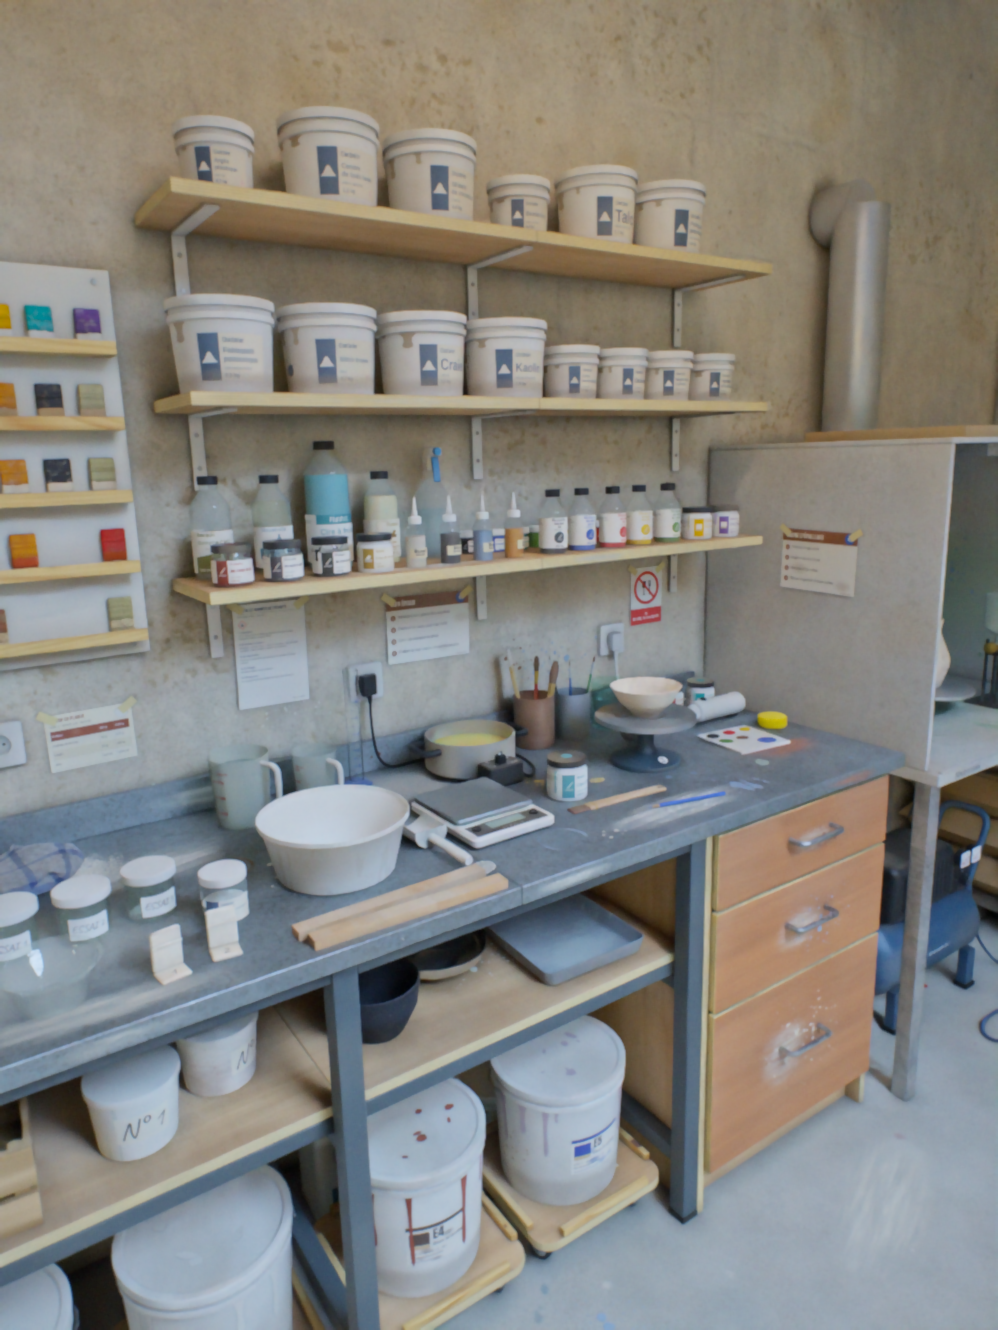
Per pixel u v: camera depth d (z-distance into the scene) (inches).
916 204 106.84
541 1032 62.31
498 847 60.90
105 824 64.79
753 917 69.84
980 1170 77.04
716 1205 74.18
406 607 76.50
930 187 107.73
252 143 58.23
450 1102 66.88
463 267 74.45
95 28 57.02
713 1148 71.85
